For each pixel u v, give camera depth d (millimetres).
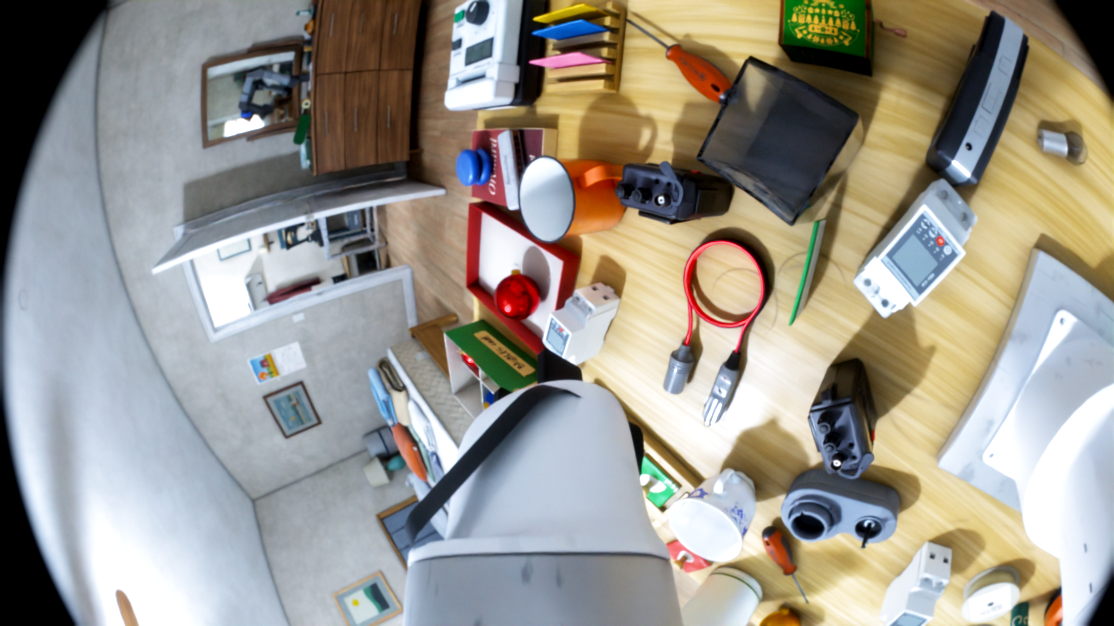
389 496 3320
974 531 149
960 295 151
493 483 87
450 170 2072
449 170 2082
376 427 3729
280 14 1131
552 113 373
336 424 3279
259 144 1615
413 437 2435
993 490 129
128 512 593
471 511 86
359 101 1710
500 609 54
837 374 223
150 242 1181
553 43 303
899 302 158
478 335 612
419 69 2026
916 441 197
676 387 349
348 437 3471
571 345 384
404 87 1870
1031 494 70
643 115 295
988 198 114
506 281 459
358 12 1309
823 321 242
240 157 1544
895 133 152
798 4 133
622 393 445
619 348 423
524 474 85
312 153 1668
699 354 343
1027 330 103
